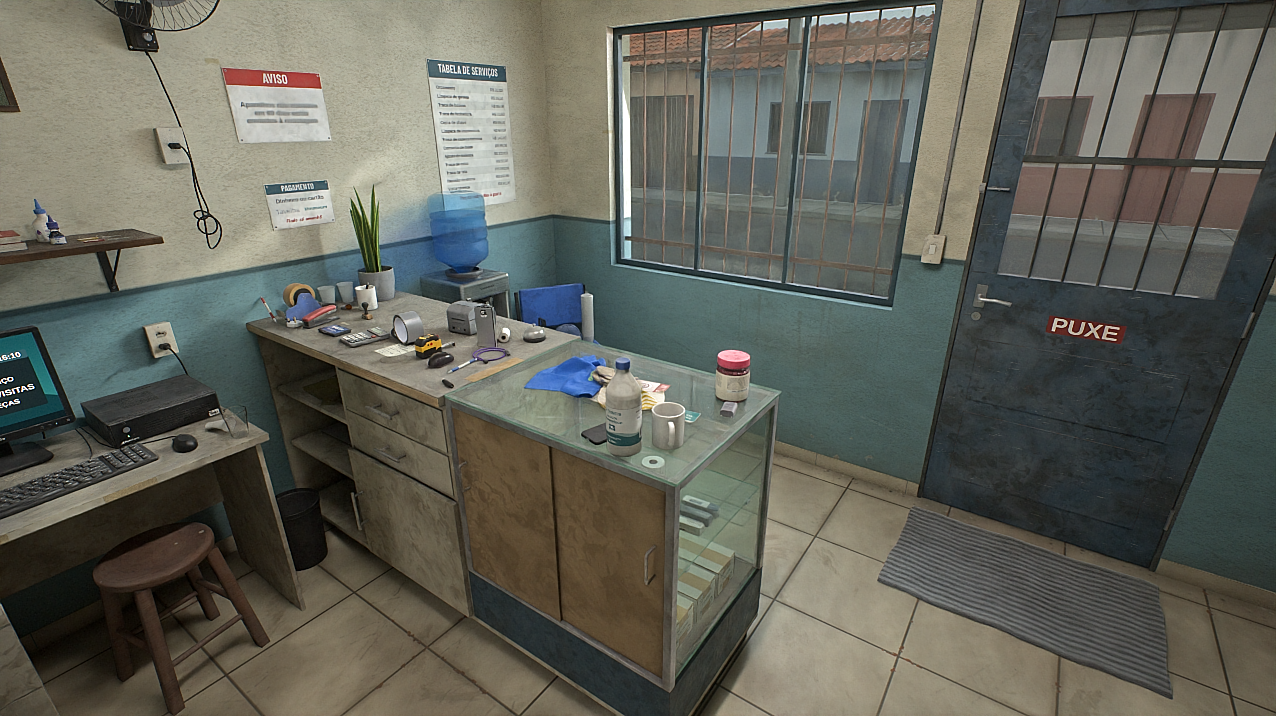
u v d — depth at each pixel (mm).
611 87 3180
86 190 1897
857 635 2096
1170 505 2288
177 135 2027
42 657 2015
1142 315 2159
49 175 1821
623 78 3245
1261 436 2070
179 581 2348
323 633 2108
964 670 1961
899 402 2771
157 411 1897
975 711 1825
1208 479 2193
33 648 2031
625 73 3250
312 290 2389
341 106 2488
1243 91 1850
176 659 1821
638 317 3517
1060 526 2538
